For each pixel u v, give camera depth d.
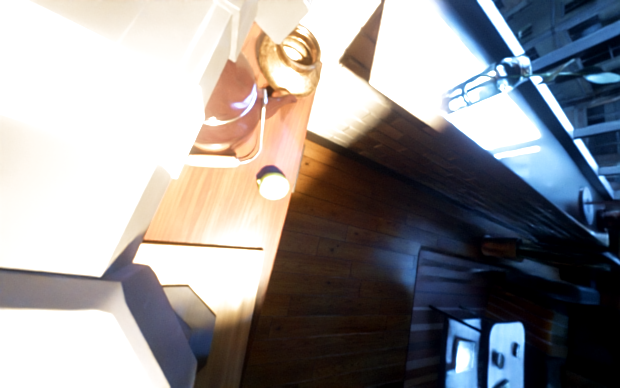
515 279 1.864
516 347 1.306
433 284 1.604
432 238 1.645
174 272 0.349
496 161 0.522
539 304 1.675
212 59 0.068
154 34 0.058
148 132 0.054
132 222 0.052
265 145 0.457
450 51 0.428
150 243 0.343
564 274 3.208
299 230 1.074
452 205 1.822
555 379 1.647
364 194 1.314
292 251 1.047
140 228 0.059
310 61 0.475
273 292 0.986
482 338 1.924
